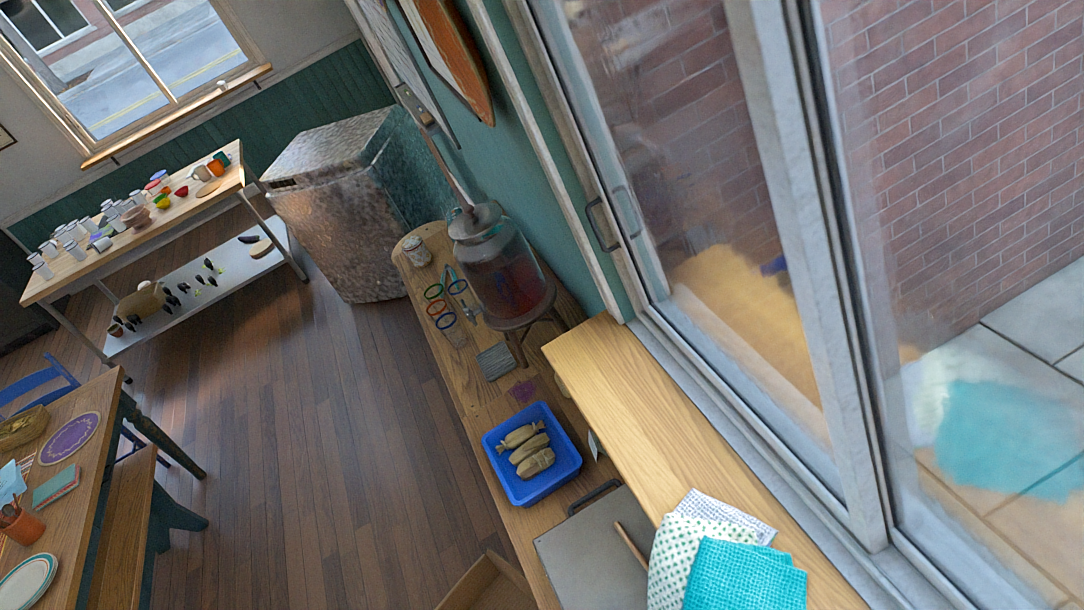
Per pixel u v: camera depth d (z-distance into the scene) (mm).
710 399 1461
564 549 1647
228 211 6843
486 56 1518
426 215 4357
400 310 4441
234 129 6571
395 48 3588
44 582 2525
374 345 4268
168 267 6376
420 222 4288
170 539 3629
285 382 4337
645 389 1547
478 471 3224
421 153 4403
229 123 6533
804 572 1124
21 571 2628
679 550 1187
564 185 1495
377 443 3618
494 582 2765
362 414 3834
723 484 1308
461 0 1440
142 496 3255
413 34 2503
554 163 1465
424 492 3254
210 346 5021
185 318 4964
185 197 4805
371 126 4119
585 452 1908
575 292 2317
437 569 2919
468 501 3119
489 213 2017
